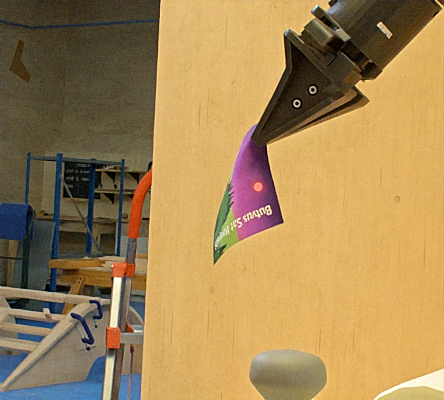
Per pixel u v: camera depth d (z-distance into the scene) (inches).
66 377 280.77
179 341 45.51
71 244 558.92
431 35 39.88
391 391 24.21
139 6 555.48
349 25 31.46
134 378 292.69
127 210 540.01
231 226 33.23
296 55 32.50
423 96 39.97
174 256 45.79
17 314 291.22
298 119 32.40
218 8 45.00
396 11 31.21
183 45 45.90
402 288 40.17
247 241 43.87
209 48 45.18
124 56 559.67
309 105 32.52
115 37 563.29
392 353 40.30
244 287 43.87
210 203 44.90
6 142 550.26
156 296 46.23
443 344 39.24
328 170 41.99
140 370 300.67
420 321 39.75
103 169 535.14
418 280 39.84
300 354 28.01
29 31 559.76
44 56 568.56
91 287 338.95
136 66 555.24
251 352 43.60
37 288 414.49
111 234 544.98
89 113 571.06
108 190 533.68
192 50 45.64
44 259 415.29
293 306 42.63
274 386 27.52
